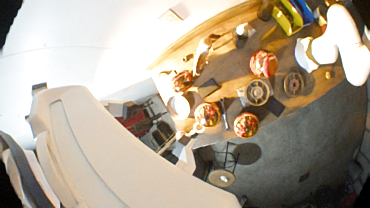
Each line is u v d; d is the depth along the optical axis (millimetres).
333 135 686
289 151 1157
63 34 119
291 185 1171
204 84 573
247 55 460
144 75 782
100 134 56
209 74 559
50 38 87
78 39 177
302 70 348
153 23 325
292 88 383
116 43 316
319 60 199
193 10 337
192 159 80
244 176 1553
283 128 1163
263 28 386
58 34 104
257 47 429
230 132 585
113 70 472
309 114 939
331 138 713
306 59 280
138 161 54
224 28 466
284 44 361
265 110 484
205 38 411
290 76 379
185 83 499
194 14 365
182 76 494
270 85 441
